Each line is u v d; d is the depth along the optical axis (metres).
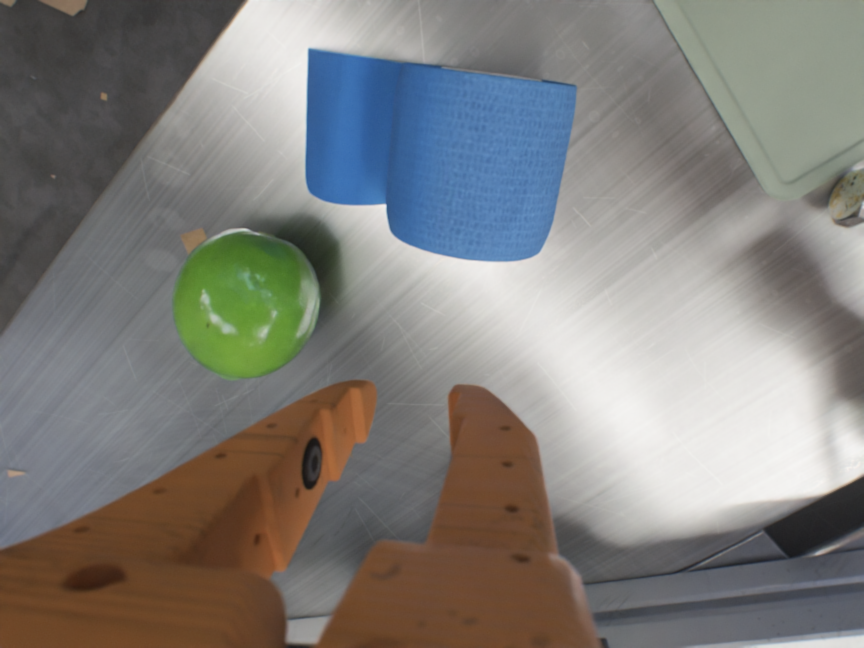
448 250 0.173
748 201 0.203
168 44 1.008
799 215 0.202
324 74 0.201
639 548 0.265
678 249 0.213
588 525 0.265
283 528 0.086
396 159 0.176
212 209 0.238
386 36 0.203
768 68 0.186
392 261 0.233
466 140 0.160
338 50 0.207
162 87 1.037
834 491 0.243
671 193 0.206
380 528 0.285
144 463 0.295
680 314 0.222
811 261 0.207
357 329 0.247
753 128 0.193
